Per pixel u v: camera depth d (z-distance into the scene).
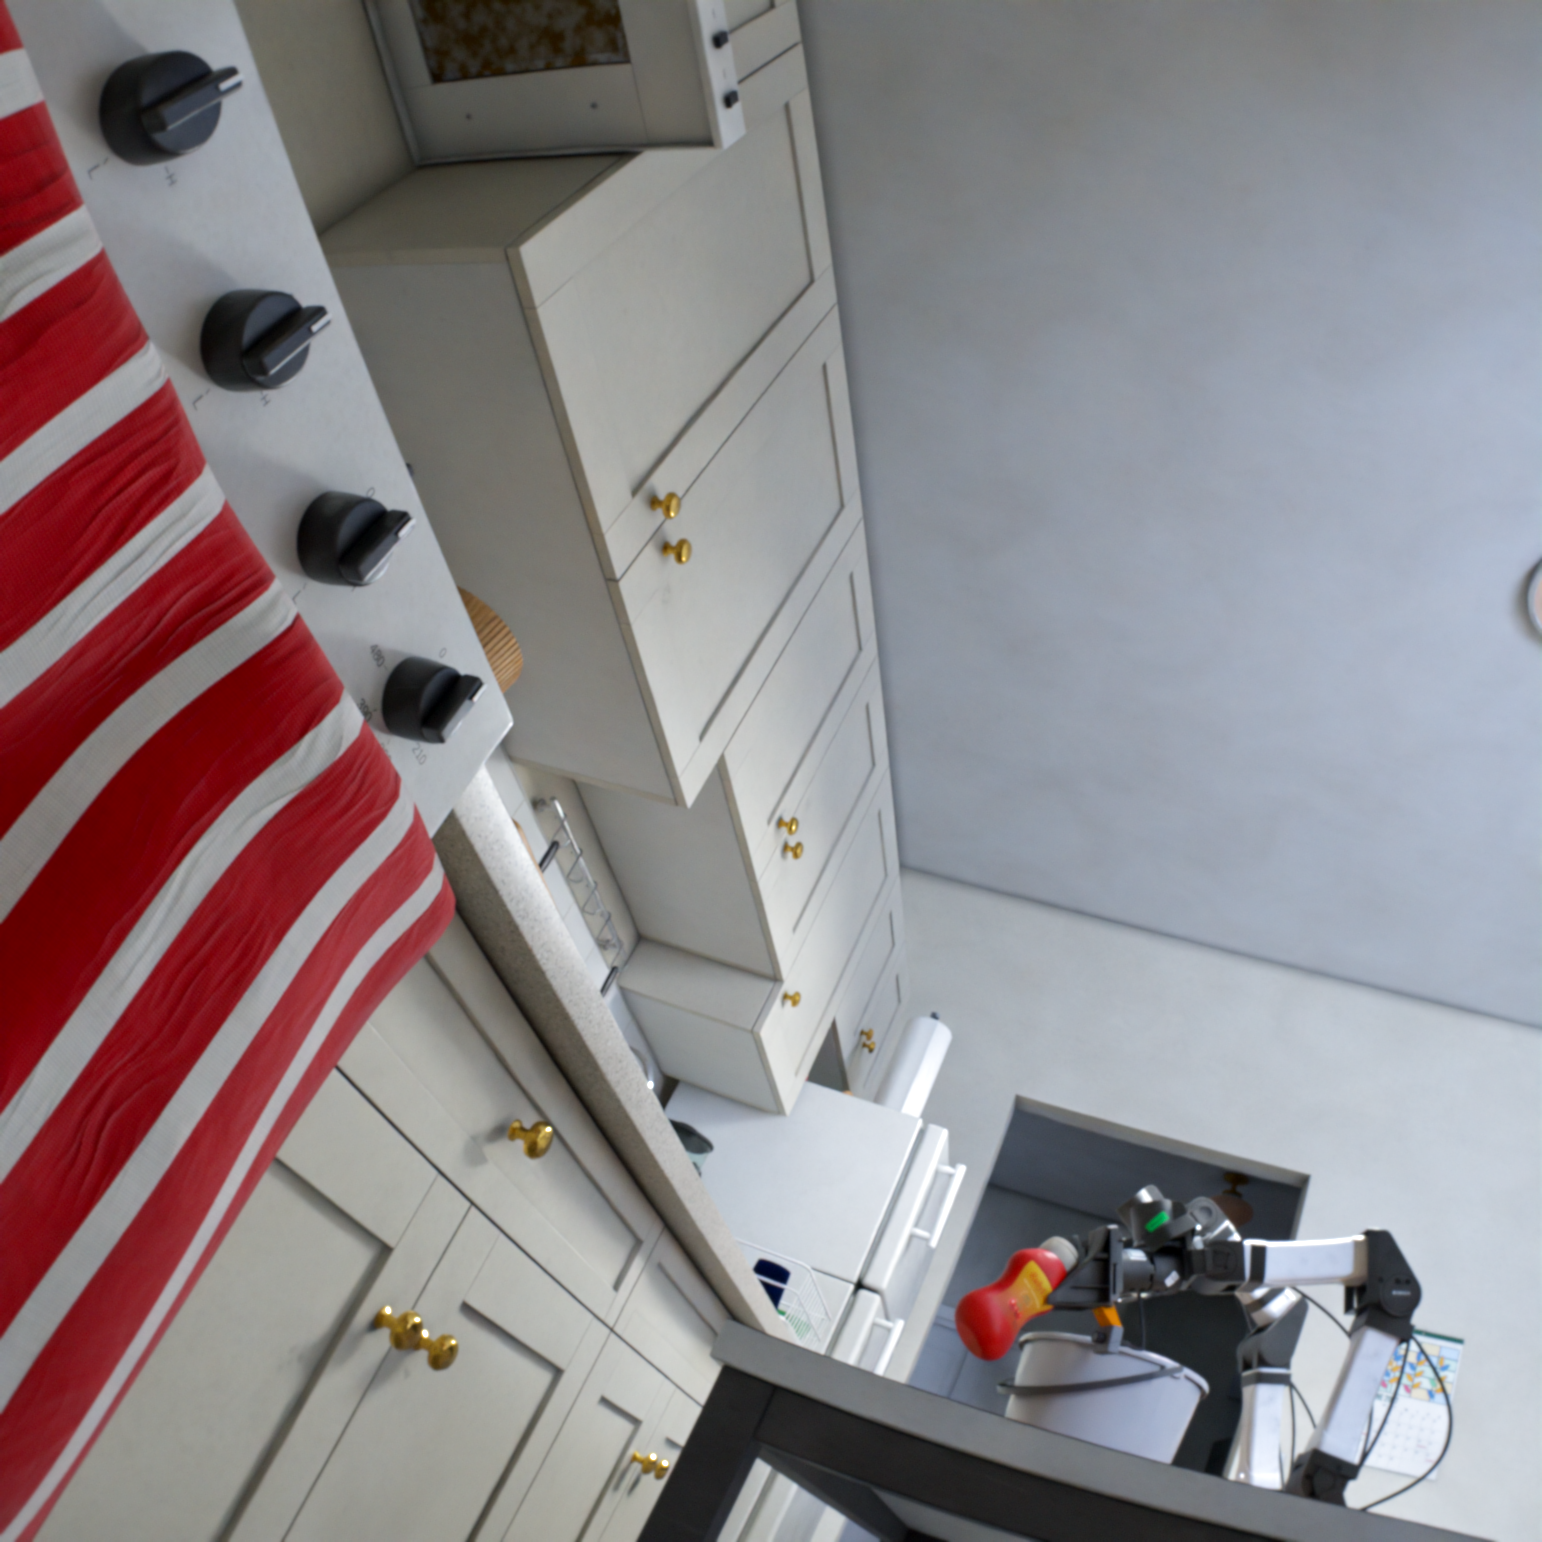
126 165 0.303
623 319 1.251
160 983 0.304
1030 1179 6.118
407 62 1.177
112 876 0.288
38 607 0.257
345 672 0.470
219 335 0.350
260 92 0.340
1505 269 1.817
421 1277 0.836
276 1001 0.345
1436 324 1.978
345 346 0.421
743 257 1.466
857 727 2.372
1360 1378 1.196
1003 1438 0.720
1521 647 2.428
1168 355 2.331
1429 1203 3.110
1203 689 3.011
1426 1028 3.495
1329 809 3.125
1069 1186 5.983
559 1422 1.139
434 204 1.176
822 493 1.913
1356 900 3.354
